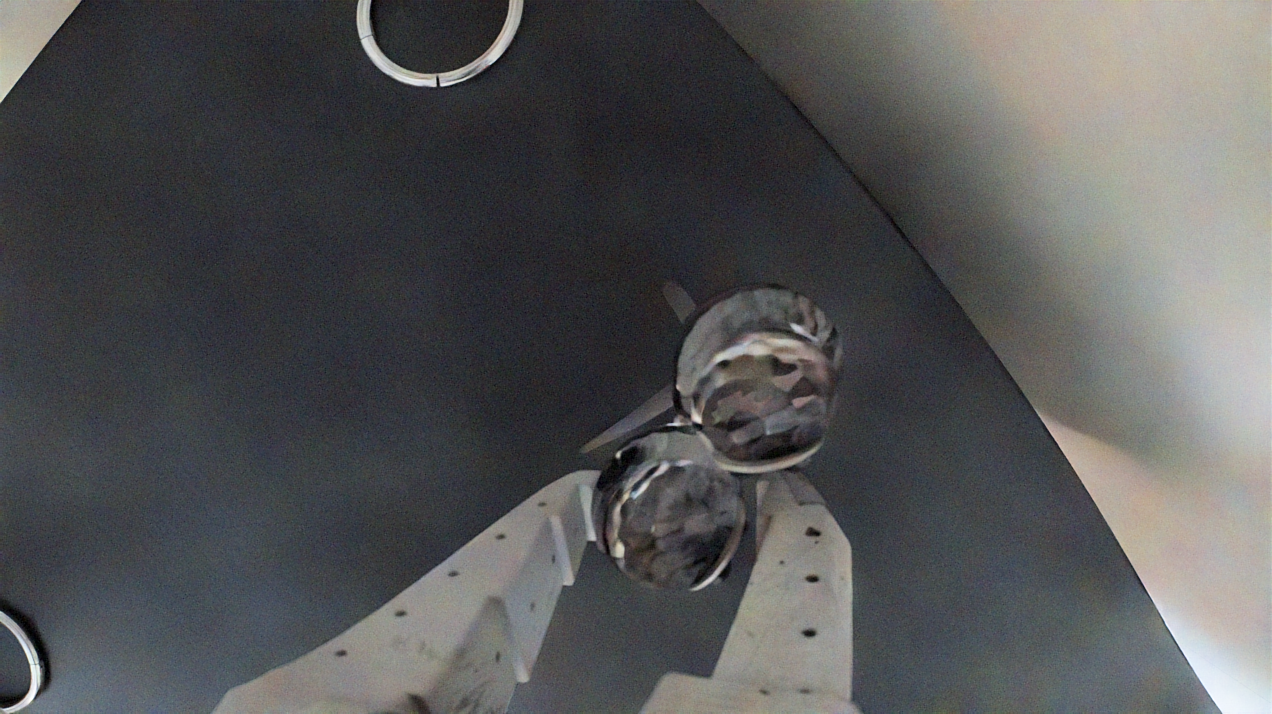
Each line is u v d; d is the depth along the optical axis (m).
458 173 0.155
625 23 0.152
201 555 0.165
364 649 0.078
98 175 0.151
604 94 0.154
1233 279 0.151
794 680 0.069
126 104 0.149
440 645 0.079
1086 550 0.174
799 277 0.161
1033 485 0.170
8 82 0.438
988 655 0.177
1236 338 0.165
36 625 0.167
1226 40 0.107
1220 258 0.151
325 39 0.150
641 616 0.170
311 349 0.159
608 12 0.152
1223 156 0.128
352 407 0.161
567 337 0.161
